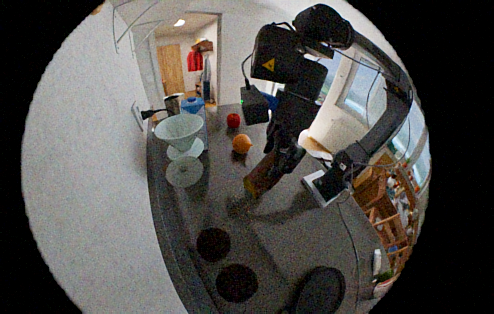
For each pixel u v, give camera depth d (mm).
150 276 83
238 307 139
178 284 112
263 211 295
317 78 94
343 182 242
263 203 310
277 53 85
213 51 2115
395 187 467
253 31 1006
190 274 152
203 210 292
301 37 67
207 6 628
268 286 169
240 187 343
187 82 3814
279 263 204
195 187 336
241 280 171
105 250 51
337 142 1654
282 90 134
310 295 127
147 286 67
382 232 443
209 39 1981
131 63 247
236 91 1781
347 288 106
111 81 123
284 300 140
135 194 152
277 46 81
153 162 267
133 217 120
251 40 1123
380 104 655
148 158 273
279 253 220
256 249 230
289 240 240
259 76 117
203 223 269
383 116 107
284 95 129
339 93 1276
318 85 101
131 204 128
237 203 309
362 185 1141
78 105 52
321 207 288
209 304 124
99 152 88
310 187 330
